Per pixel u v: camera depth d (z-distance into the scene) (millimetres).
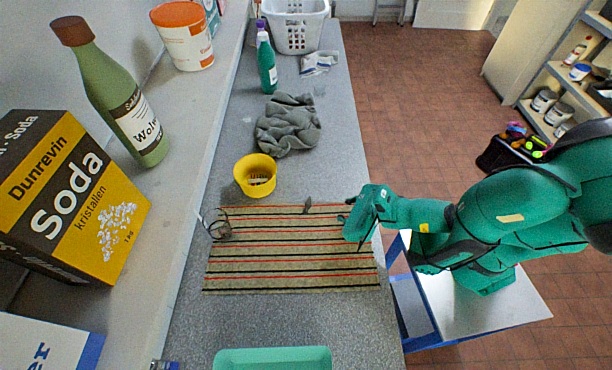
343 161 1096
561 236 571
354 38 3637
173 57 647
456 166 2285
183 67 661
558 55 2383
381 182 2171
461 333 847
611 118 409
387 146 2416
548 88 2656
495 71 2846
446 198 2086
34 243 255
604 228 380
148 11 666
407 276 1571
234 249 858
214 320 739
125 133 415
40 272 315
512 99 2747
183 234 416
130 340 323
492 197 479
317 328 731
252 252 853
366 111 2709
